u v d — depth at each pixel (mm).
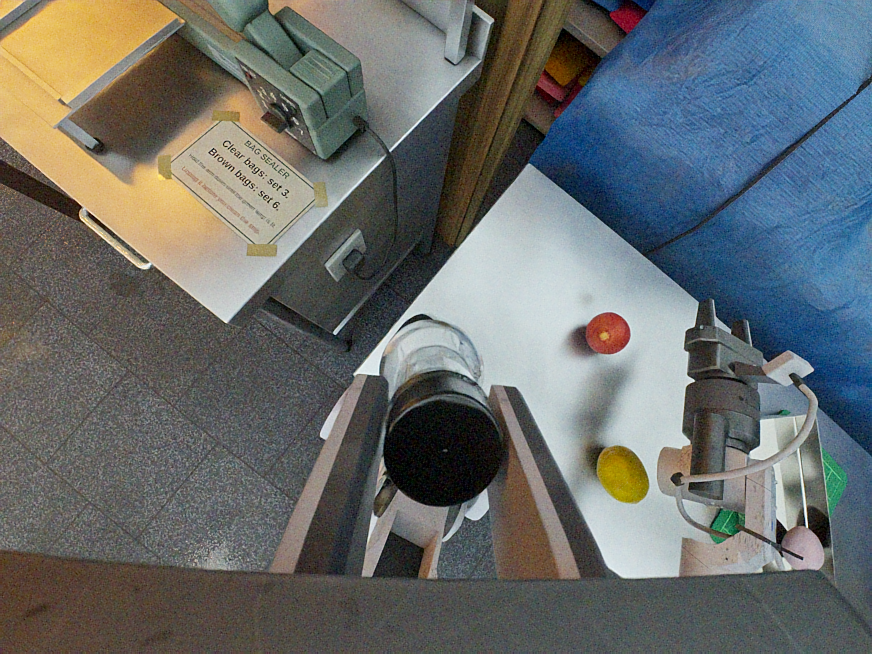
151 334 1152
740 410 404
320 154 434
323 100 368
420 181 664
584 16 1049
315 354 1224
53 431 1062
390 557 556
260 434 1158
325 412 1199
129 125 422
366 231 602
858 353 607
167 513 1079
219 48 400
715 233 623
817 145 474
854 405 714
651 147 569
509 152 1464
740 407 406
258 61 353
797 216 534
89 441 1075
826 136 464
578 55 1281
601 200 729
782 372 383
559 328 584
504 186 1435
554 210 617
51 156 402
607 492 519
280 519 1127
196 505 1095
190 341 1168
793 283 594
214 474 1118
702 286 748
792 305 628
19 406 1056
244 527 1107
